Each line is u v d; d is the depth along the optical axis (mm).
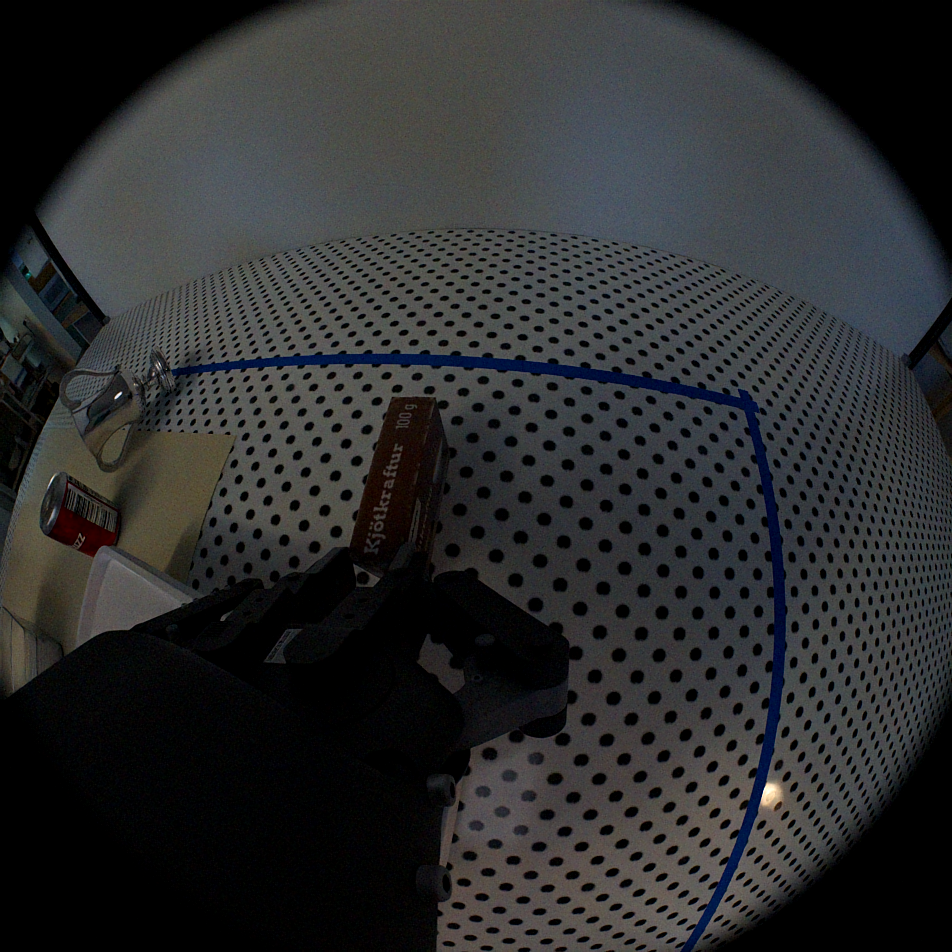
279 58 131
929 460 204
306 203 348
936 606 130
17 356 883
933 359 514
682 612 189
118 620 141
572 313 301
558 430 247
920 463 205
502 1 94
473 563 212
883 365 279
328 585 131
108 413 221
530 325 295
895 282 193
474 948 84
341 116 232
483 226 384
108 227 271
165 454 268
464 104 226
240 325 344
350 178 319
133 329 423
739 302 314
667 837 121
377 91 206
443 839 92
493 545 216
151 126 140
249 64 123
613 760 154
